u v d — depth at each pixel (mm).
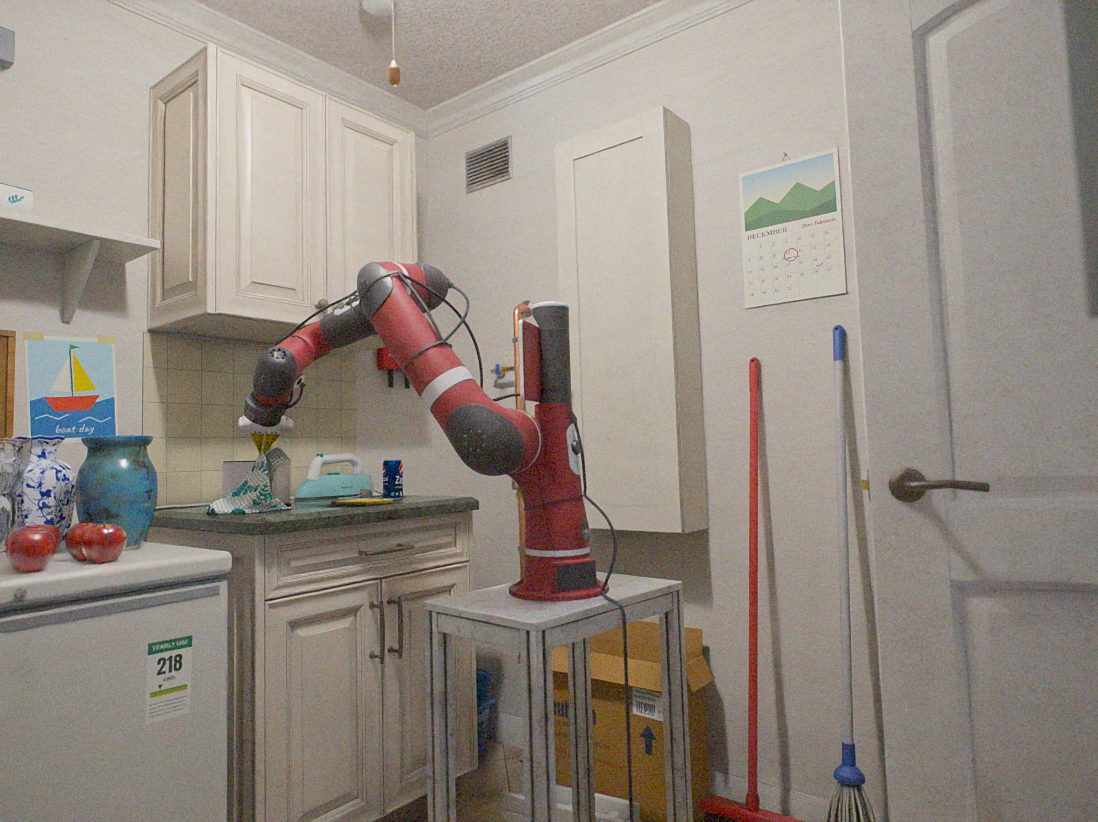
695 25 2225
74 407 1891
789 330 2007
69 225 1716
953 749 1245
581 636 1317
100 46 2004
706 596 2130
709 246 2168
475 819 2048
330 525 1771
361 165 2256
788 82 2036
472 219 2795
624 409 2142
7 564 1408
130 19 2073
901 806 1266
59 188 1900
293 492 2370
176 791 1395
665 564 2218
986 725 1235
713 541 2123
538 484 1487
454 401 1339
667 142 2100
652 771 2000
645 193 2116
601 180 2225
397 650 1910
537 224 2590
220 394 2198
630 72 2368
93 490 1527
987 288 1270
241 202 1940
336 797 1769
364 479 2417
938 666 1259
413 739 1970
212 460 2164
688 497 2047
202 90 1903
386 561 1943
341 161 2194
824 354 1945
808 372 1970
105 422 1947
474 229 2786
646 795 2008
